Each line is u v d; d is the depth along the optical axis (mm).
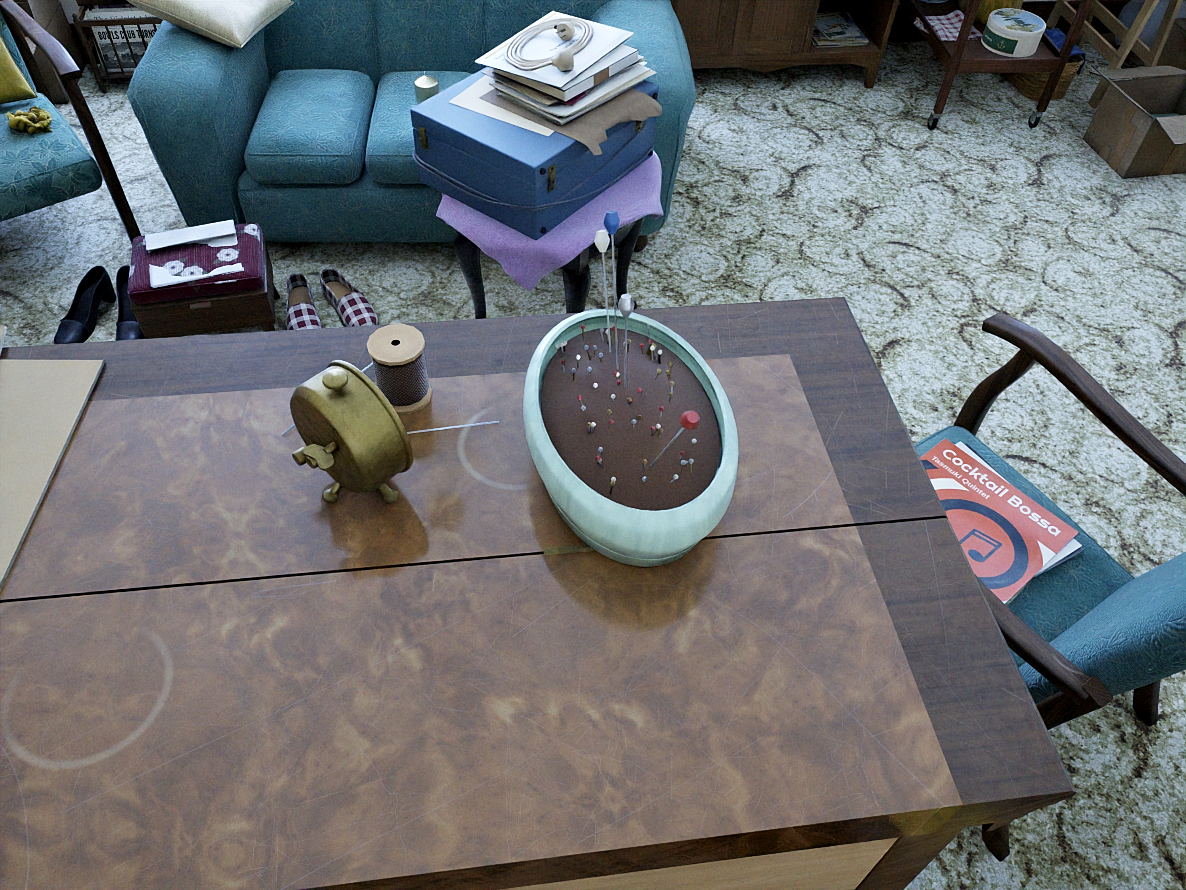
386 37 2852
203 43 2532
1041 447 2446
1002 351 2688
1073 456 2429
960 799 478
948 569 572
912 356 2660
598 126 2093
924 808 474
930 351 2677
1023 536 1789
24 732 483
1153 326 2786
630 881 529
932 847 559
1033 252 3008
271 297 2519
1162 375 2646
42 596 537
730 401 660
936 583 565
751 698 511
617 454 546
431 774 477
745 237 3004
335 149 2566
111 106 3387
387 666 515
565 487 532
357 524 578
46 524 569
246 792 467
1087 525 2281
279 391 650
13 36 2768
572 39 2202
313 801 466
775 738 496
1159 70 3396
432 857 450
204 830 454
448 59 2901
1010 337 1831
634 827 463
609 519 518
